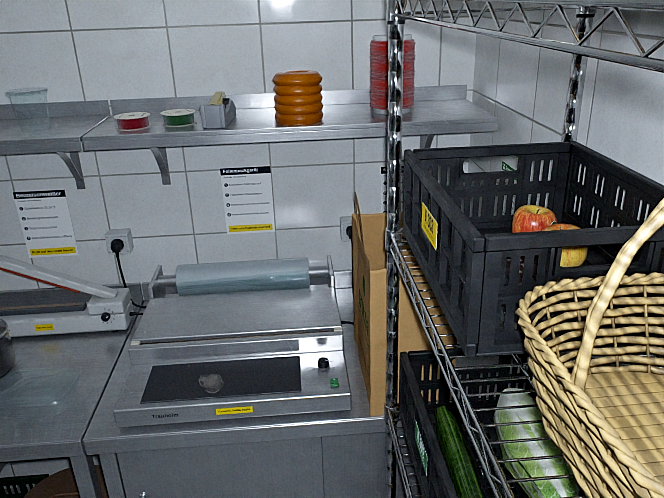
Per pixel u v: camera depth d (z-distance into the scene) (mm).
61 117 1634
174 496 1422
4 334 1500
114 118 1597
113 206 1782
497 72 1519
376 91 1519
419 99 1702
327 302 1608
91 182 1748
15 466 2132
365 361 1444
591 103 1058
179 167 1751
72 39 1591
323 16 1618
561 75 1167
